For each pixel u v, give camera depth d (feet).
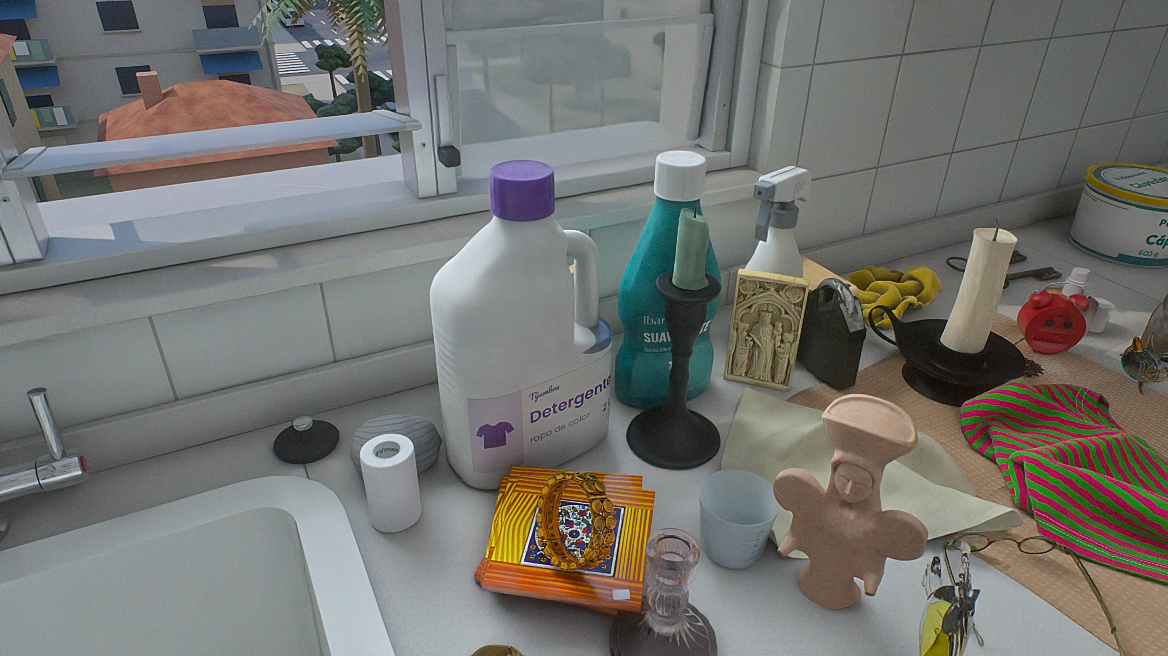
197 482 2.303
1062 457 2.269
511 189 1.941
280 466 2.372
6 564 1.965
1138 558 2.094
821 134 3.174
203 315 2.311
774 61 2.932
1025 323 2.968
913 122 3.405
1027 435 2.481
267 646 2.394
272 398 2.492
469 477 2.269
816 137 3.168
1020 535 2.179
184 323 2.296
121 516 2.116
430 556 2.073
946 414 2.665
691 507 2.252
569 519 2.027
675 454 2.412
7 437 2.209
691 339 2.276
